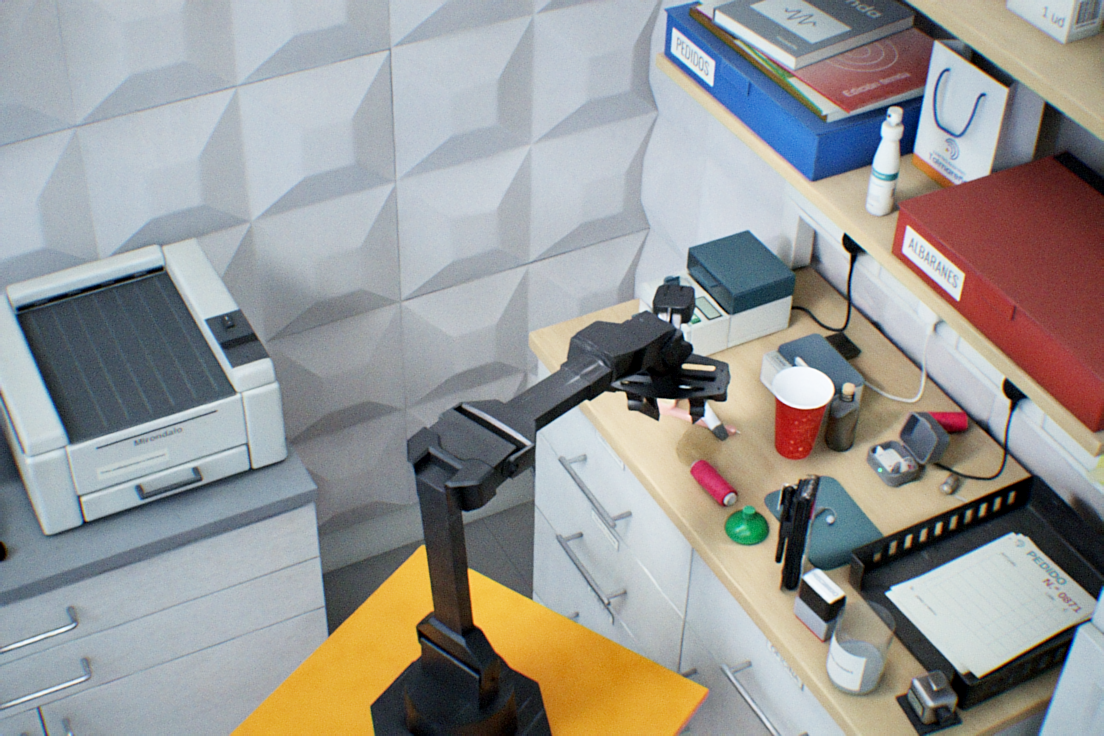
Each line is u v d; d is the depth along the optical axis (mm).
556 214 2919
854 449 2224
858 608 2004
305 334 2827
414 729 1889
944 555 2069
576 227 2940
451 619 1803
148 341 2322
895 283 2285
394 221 2776
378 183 2711
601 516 2287
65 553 2211
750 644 2071
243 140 2541
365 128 2608
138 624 2329
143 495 2224
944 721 1839
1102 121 1484
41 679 2301
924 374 2263
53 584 2191
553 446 2481
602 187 2908
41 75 2294
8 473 2328
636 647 2416
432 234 2804
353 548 3212
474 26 2620
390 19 2539
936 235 1767
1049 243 1761
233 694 2514
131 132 2426
